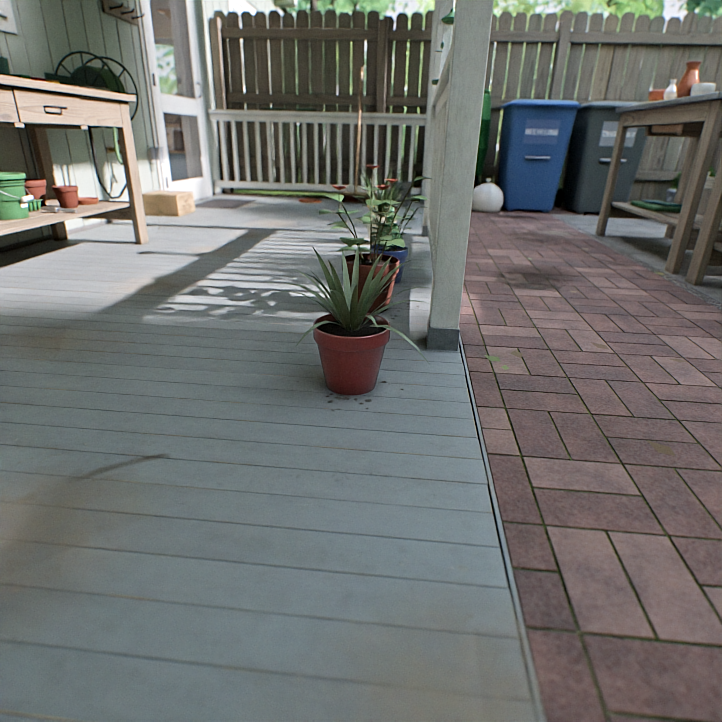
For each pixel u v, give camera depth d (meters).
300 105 5.367
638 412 1.239
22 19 2.718
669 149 5.194
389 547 0.810
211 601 0.707
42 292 2.038
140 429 1.113
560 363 1.504
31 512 0.861
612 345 1.653
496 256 2.904
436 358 1.521
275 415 1.184
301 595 0.720
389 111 5.307
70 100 2.267
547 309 1.995
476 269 2.595
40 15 2.844
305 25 5.063
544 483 0.968
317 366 1.446
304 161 5.275
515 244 3.265
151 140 4.129
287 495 0.922
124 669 0.613
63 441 1.062
